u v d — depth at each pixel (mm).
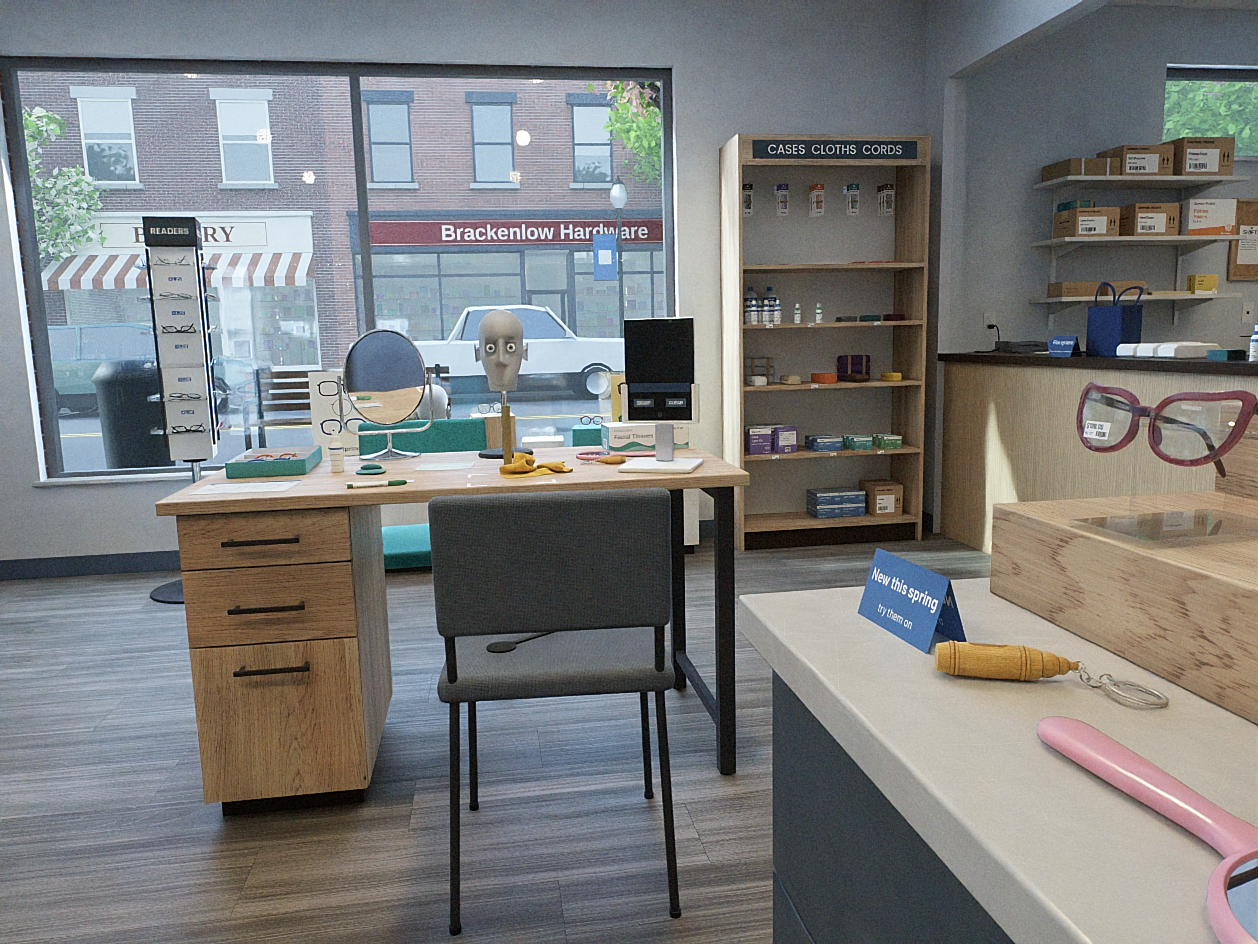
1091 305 4940
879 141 4280
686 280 4580
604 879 1807
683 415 2164
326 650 2011
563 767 2281
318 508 1969
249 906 1749
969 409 4414
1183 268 4993
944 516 4707
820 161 4250
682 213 4529
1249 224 4999
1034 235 4832
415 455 2490
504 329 2367
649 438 2536
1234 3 4747
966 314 4836
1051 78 4724
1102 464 3476
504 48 4291
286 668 1963
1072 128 4780
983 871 361
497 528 1537
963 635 573
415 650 3170
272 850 1941
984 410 4282
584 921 1679
